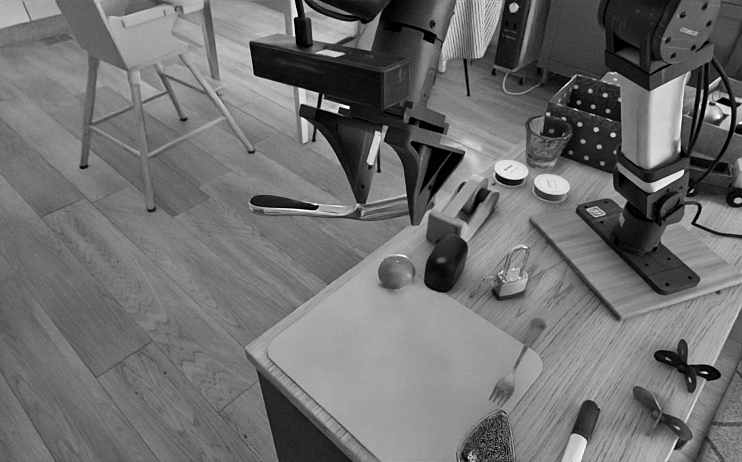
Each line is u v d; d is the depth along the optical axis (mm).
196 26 3824
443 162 431
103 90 3016
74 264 1929
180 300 1801
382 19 404
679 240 786
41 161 2447
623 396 594
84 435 1426
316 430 628
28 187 2289
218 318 1742
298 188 2307
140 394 1524
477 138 2654
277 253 1987
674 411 581
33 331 1692
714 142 967
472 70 3288
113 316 1744
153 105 2883
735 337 1707
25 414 1471
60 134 2635
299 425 670
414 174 411
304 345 640
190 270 1912
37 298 1800
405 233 806
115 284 1855
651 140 595
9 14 3352
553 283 729
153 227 2094
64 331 1694
